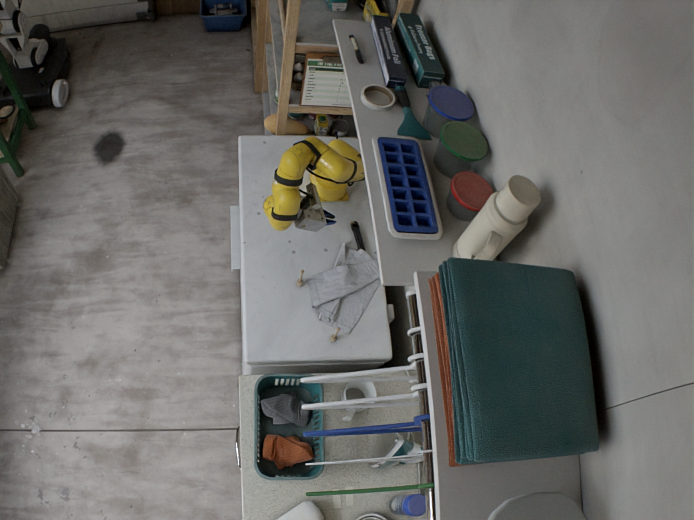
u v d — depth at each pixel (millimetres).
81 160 2907
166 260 2745
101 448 2500
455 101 1129
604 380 748
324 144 1486
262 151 1949
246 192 1899
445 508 799
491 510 798
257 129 2974
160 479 2471
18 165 2784
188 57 3142
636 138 603
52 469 2467
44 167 2896
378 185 1181
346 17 1612
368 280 1806
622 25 610
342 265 1810
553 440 704
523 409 717
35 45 2818
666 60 551
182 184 2864
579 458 822
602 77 653
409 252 1138
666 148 556
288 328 1771
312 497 1590
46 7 2986
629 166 626
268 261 1830
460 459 749
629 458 673
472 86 1121
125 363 2605
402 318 1942
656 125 568
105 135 2955
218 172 2888
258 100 3038
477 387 733
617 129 638
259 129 2975
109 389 2572
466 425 724
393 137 1180
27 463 2470
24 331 2637
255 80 2927
